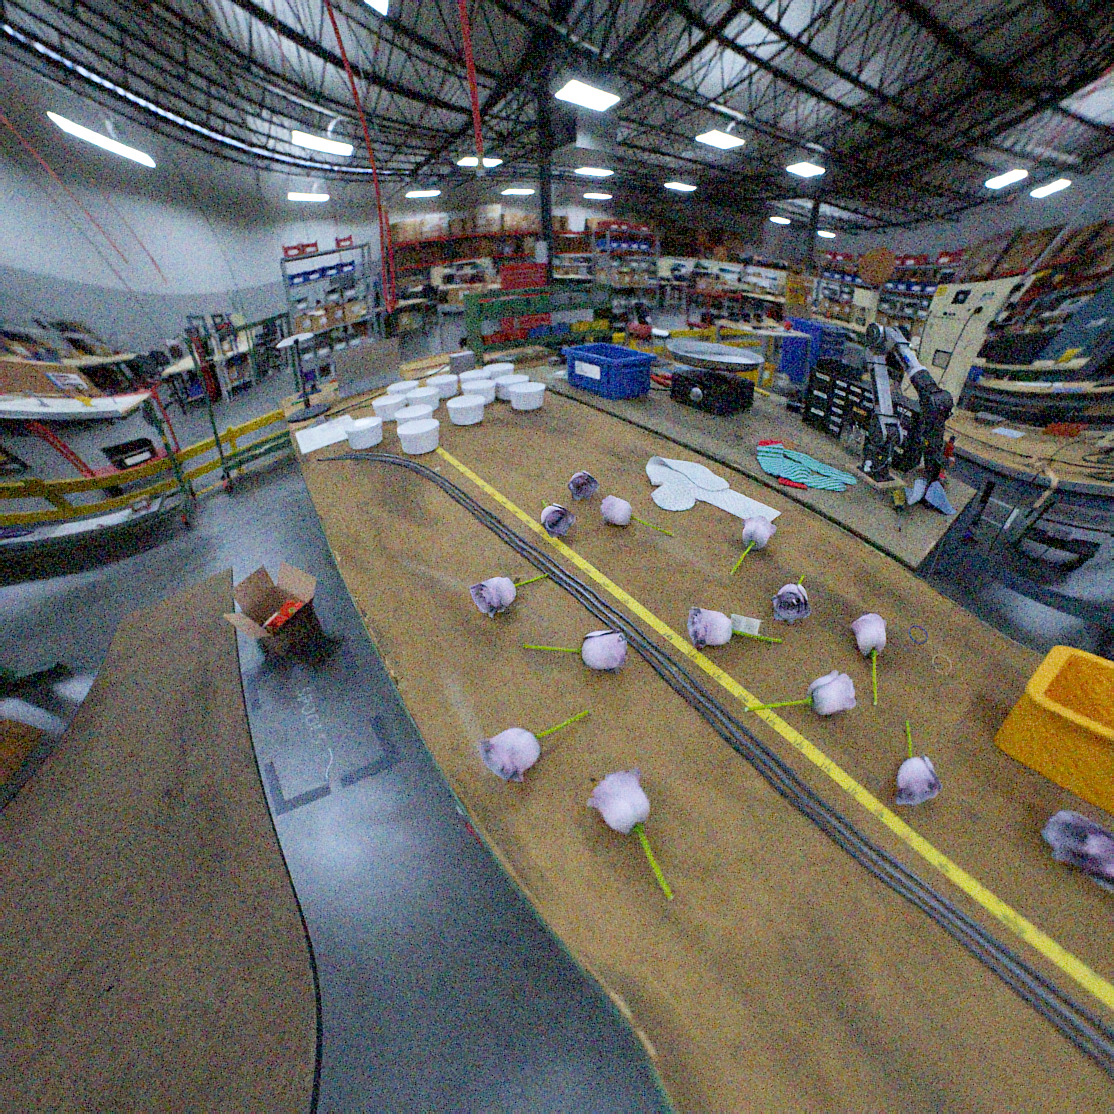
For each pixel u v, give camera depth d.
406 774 1.465
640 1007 0.321
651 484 1.099
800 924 0.368
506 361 2.162
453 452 1.275
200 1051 0.840
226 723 1.552
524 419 1.465
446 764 0.549
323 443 1.410
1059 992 0.329
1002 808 0.435
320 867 1.159
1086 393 3.071
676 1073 0.286
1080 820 0.391
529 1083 0.777
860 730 0.557
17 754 1.387
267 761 1.448
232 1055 0.829
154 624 2.004
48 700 1.606
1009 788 0.453
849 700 0.553
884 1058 0.296
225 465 3.323
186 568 2.435
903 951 0.339
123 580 2.356
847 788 0.491
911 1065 0.296
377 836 1.276
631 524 0.962
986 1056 0.304
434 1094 0.771
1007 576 1.878
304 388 1.667
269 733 1.548
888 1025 0.307
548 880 0.436
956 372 2.105
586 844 0.469
